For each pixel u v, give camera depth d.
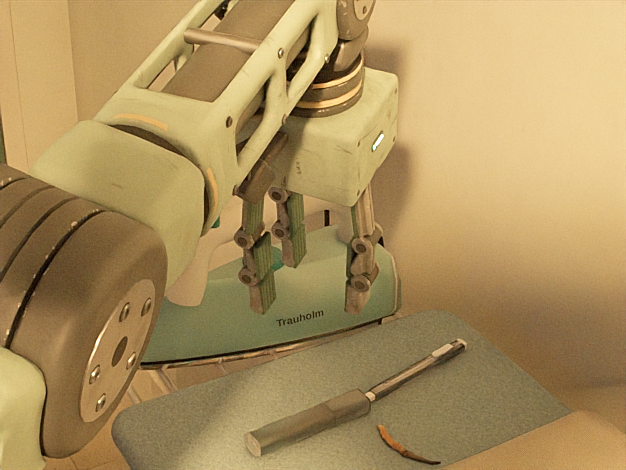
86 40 2.151
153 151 0.480
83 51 2.186
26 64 2.221
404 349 1.051
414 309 1.284
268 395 0.988
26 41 2.199
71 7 2.190
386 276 1.095
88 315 0.384
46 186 0.425
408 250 1.264
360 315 1.093
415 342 1.061
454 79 1.102
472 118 1.092
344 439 0.937
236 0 0.619
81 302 0.383
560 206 1.004
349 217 1.088
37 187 0.419
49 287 0.385
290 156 0.701
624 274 0.948
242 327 1.049
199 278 1.020
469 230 1.145
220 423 0.953
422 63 1.145
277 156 0.706
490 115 1.065
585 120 0.945
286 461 0.912
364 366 1.027
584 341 1.020
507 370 1.022
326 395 0.989
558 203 1.006
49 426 0.391
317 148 0.687
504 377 1.013
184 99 0.514
